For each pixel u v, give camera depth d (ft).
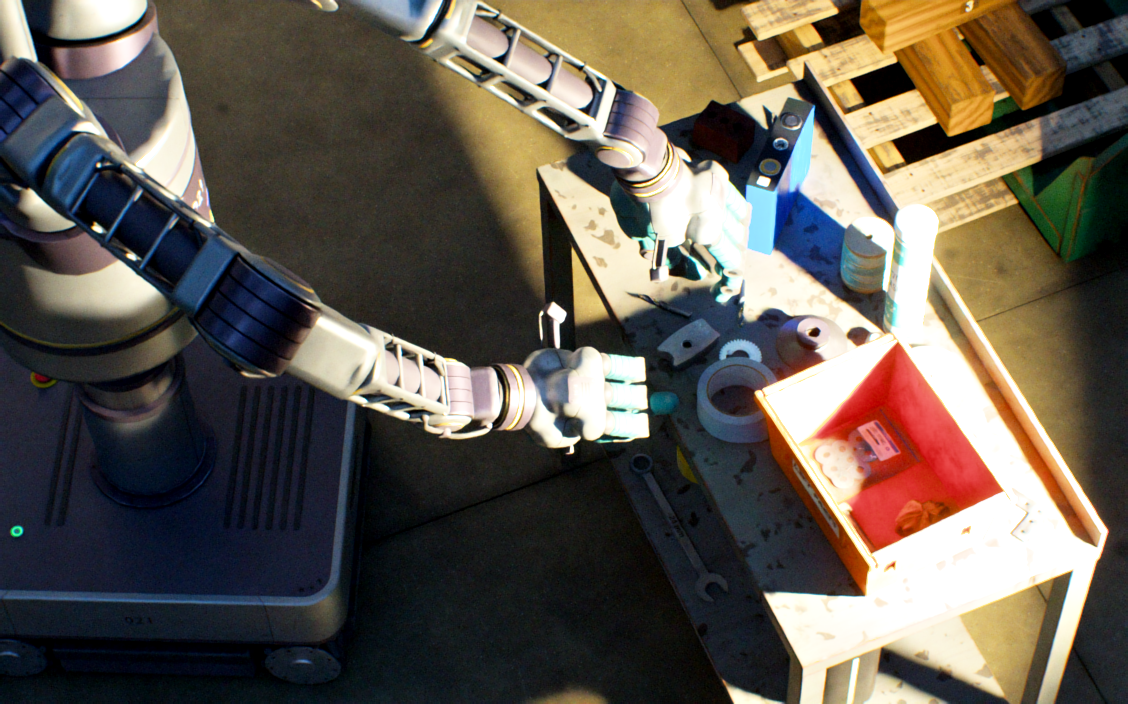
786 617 10.501
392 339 9.507
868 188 11.838
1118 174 13.966
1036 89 14.653
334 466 12.824
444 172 15.148
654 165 10.181
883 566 10.343
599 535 13.633
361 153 15.252
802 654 10.396
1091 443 13.904
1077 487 10.685
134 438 12.277
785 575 10.620
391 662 13.204
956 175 14.498
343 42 15.792
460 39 9.566
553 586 13.453
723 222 10.616
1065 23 15.269
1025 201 14.698
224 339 8.740
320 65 15.682
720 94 15.463
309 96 15.533
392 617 13.363
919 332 11.330
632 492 12.955
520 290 14.615
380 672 13.170
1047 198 14.422
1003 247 14.721
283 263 14.772
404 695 13.087
